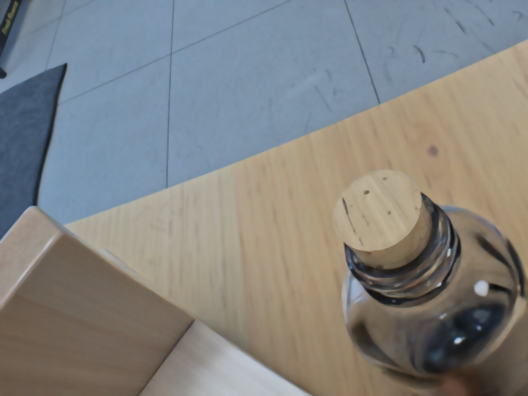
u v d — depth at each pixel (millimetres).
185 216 243
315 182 229
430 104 233
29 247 83
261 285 204
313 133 248
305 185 230
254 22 1902
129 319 124
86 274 97
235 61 1798
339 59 1613
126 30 2213
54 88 2109
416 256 94
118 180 1625
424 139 222
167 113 1753
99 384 125
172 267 226
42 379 98
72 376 110
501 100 219
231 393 156
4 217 1699
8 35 2515
